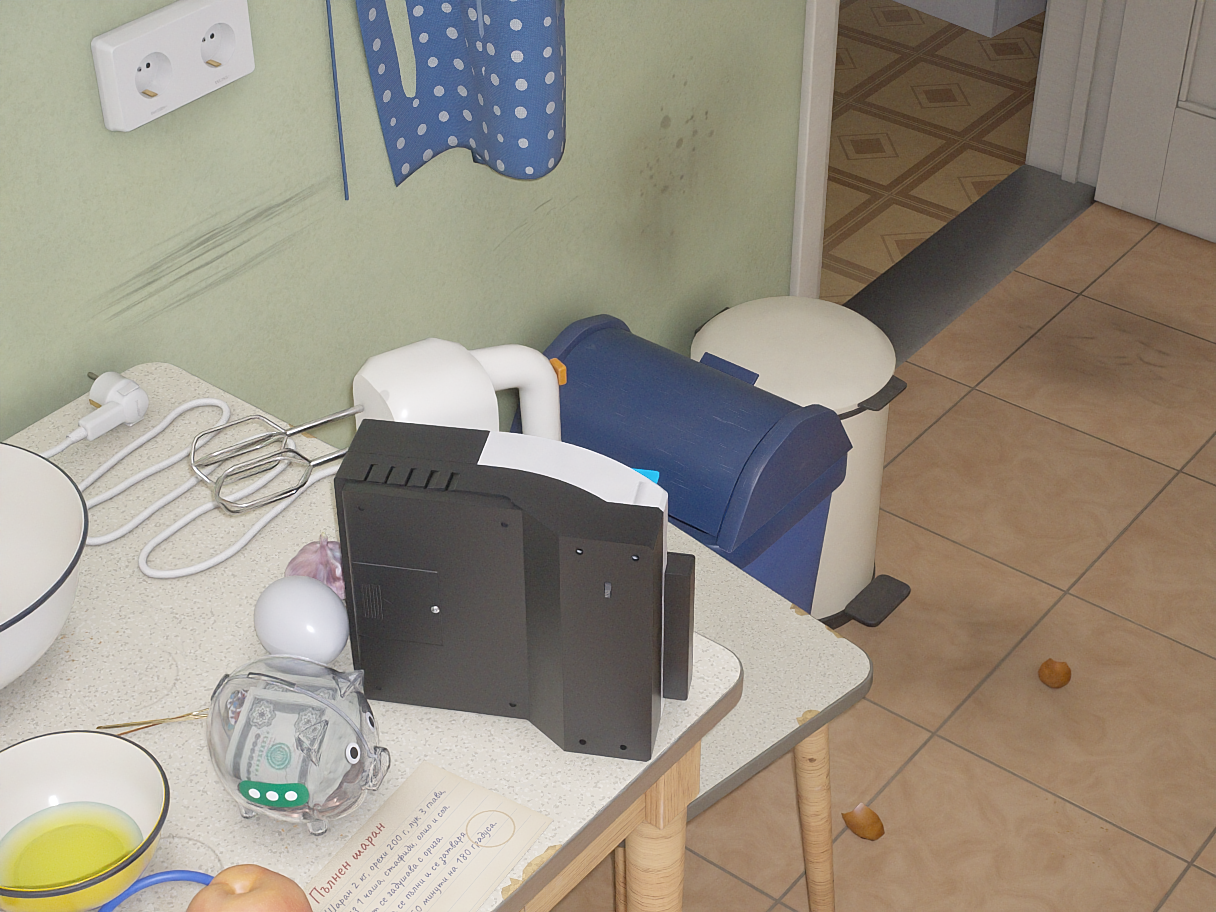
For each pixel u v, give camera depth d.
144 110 1.674
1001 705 2.503
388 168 1.981
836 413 2.199
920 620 2.630
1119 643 2.593
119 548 1.573
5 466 1.503
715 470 2.137
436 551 1.340
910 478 2.872
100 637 1.491
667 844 1.524
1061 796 2.382
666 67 2.302
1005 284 3.282
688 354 2.588
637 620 1.311
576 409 2.230
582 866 1.449
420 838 1.331
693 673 1.457
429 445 1.359
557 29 1.901
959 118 3.741
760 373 2.415
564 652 1.340
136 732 1.412
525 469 1.337
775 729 1.836
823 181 2.673
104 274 1.735
